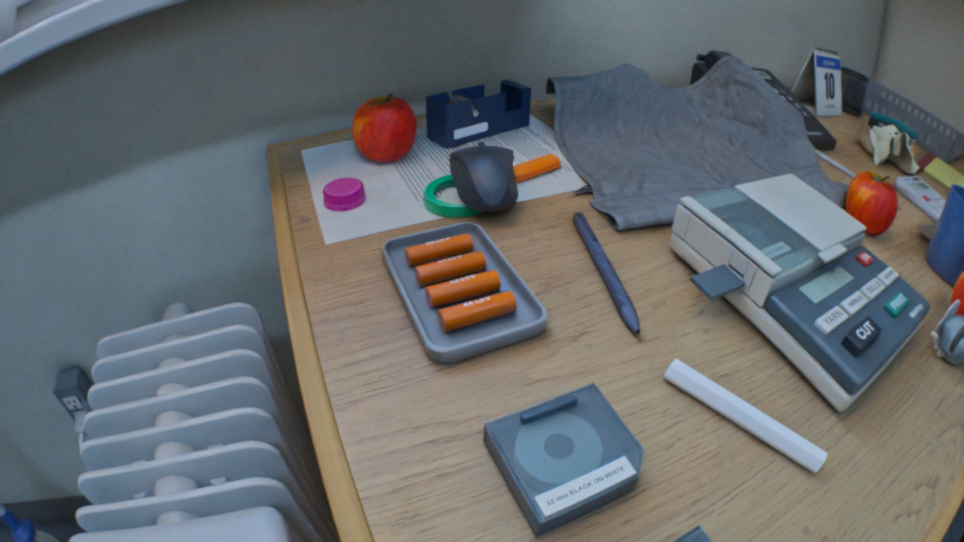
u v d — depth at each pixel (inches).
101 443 14.06
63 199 18.37
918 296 11.19
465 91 22.01
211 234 23.63
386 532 8.19
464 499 8.83
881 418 9.39
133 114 18.26
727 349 11.86
